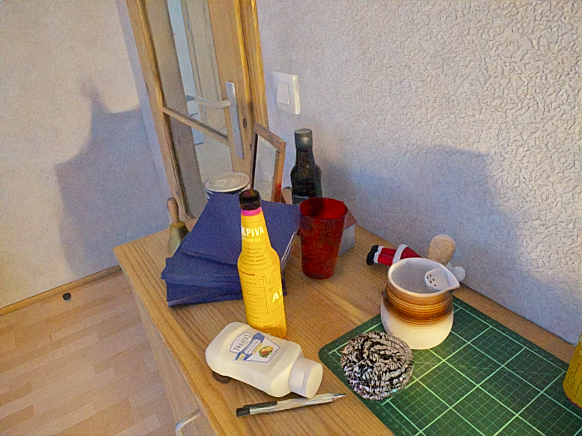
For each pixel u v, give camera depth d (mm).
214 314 660
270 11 882
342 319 627
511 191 556
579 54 438
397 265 574
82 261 2202
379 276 709
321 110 848
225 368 529
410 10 594
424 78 613
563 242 519
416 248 747
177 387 778
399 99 667
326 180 915
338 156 851
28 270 2068
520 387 497
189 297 669
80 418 1520
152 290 727
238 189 799
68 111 1906
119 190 2170
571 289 530
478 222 617
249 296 551
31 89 1796
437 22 565
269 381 493
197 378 553
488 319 599
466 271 667
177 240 820
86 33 1831
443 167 638
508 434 448
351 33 707
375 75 693
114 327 1933
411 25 601
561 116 473
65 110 1898
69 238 2121
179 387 748
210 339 613
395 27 626
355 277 712
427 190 680
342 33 725
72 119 1928
